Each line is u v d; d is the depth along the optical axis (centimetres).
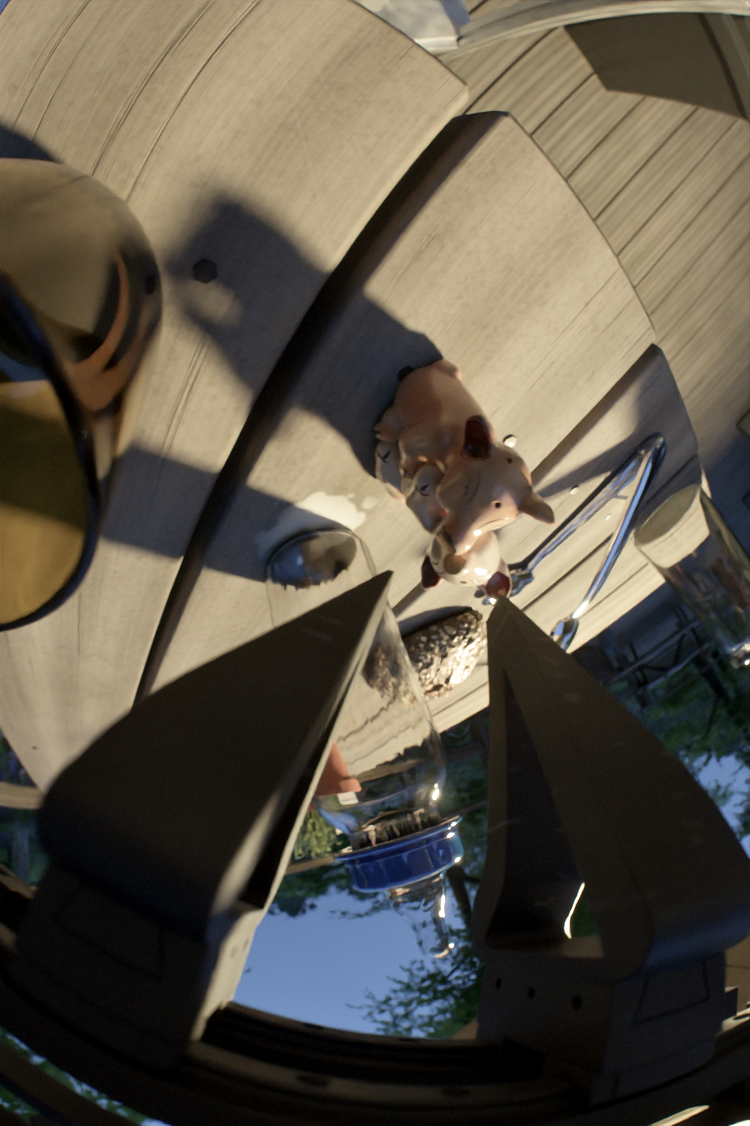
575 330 13.8
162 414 11.9
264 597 21.4
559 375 15.5
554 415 17.3
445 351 13.3
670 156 53.5
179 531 16.0
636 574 39.9
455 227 9.8
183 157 6.3
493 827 6.2
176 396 11.6
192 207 7.5
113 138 5.1
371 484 17.4
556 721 5.2
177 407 11.9
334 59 5.1
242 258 9.0
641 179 60.0
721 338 108.7
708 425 151.5
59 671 21.1
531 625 7.6
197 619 21.2
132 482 13.4
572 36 29.8
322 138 6.9
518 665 7.1
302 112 6.2
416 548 22.2
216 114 5.6
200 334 10.3
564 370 15.3
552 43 32.7
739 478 215.0
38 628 17.4
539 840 5.5
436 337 12.8
